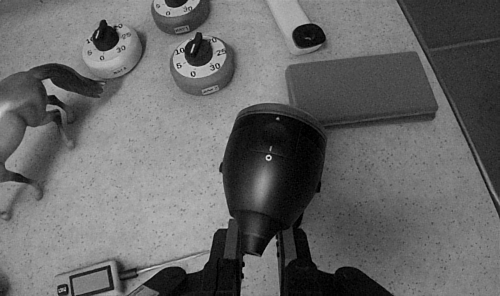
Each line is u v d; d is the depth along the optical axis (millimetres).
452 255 358
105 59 461
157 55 497
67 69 390
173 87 472
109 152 441
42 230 406
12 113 338
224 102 456
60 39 530
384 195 391
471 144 406
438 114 425
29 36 541
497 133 614
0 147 337
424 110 405
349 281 137
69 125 463
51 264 388
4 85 338
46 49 524
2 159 348
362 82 424
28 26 551
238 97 457
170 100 464
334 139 423
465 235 365
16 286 380
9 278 385
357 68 433
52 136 458
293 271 144
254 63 477
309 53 477
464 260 355
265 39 492
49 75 374
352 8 505
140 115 459
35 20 555
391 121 416
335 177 404
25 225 410
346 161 411
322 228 383
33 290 377
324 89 424
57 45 525
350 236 376
